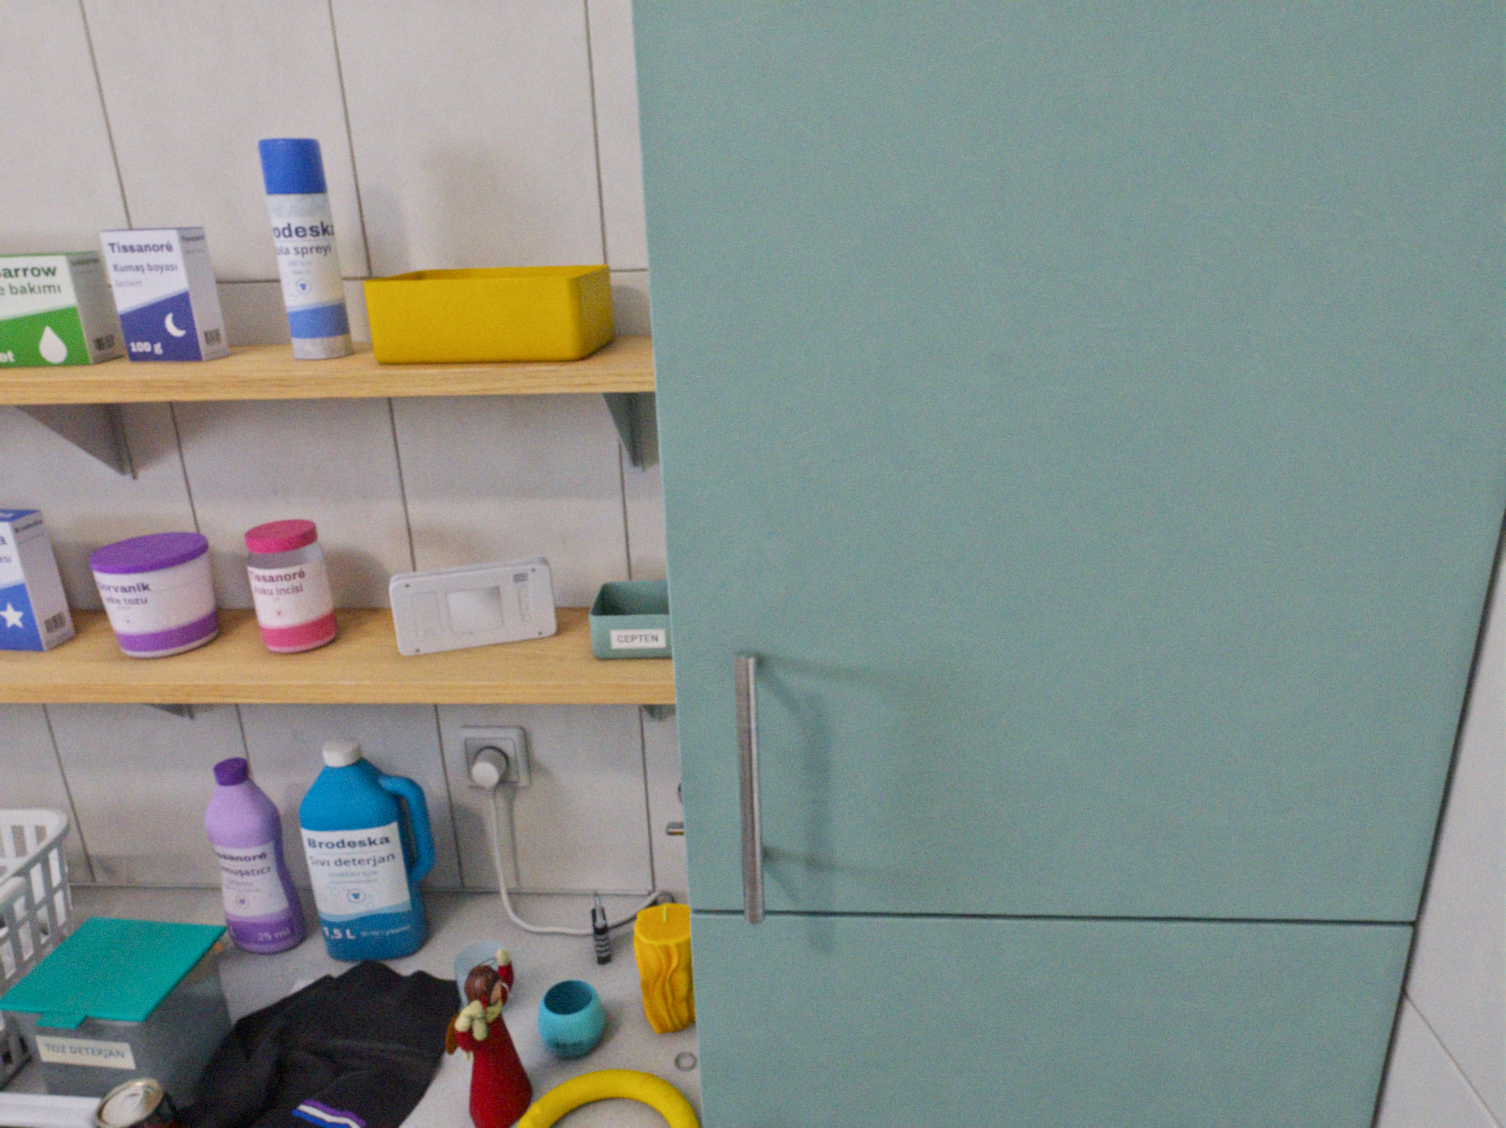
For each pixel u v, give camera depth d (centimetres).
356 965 122.6
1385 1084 67.5
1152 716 59.3
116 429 118.9
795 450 55.5
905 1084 69.5
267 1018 116.5
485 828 134.2
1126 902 63.5
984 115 49.4
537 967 123.5
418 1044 112.4
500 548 121.1
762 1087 70.4
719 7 48.6
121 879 141.0
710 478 56.3
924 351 53.3
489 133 105.9
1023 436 54.4
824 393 54.3
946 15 48.1
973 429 54.4
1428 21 46.9
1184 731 59.4
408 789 120.3
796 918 65.6
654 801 131.2
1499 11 46.6
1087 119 49.2
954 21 48.2
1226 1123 68.8
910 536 56.6
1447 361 51.7
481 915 132.7
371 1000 117.2
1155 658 58.1
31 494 122.7
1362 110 48.3
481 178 107.4
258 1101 103.2
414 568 122.8
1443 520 54.4
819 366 53.9
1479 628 57.3
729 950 66.8
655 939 108.5
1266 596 56.4
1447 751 58.8
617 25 101.7
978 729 60.3
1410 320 51.2
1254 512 54.9
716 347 53.9
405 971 123.6
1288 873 62.1
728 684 60.4
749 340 53.7
